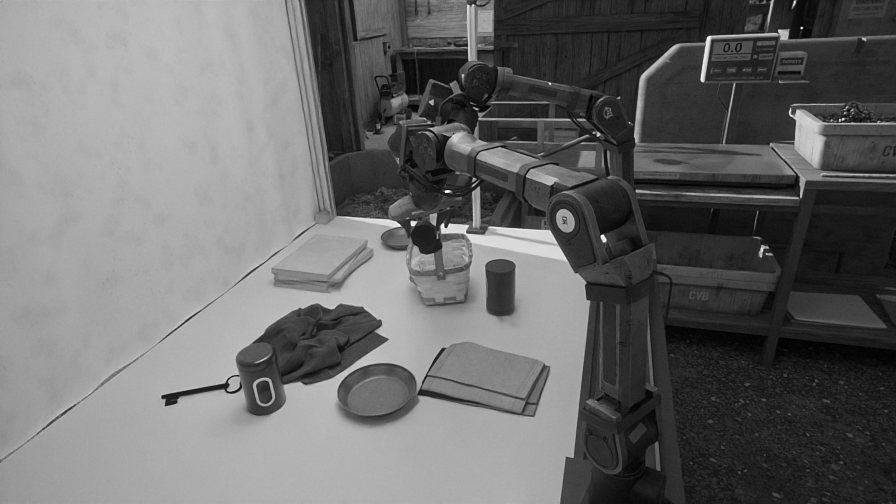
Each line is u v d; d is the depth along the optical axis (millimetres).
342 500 806
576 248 580
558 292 1330
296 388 1046
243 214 1474
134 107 1114
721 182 2184
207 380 1083
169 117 1200
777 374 2341
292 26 1595
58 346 998
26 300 940
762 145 2468
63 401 1019
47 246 965
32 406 963
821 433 2031
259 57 1480
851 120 2198
